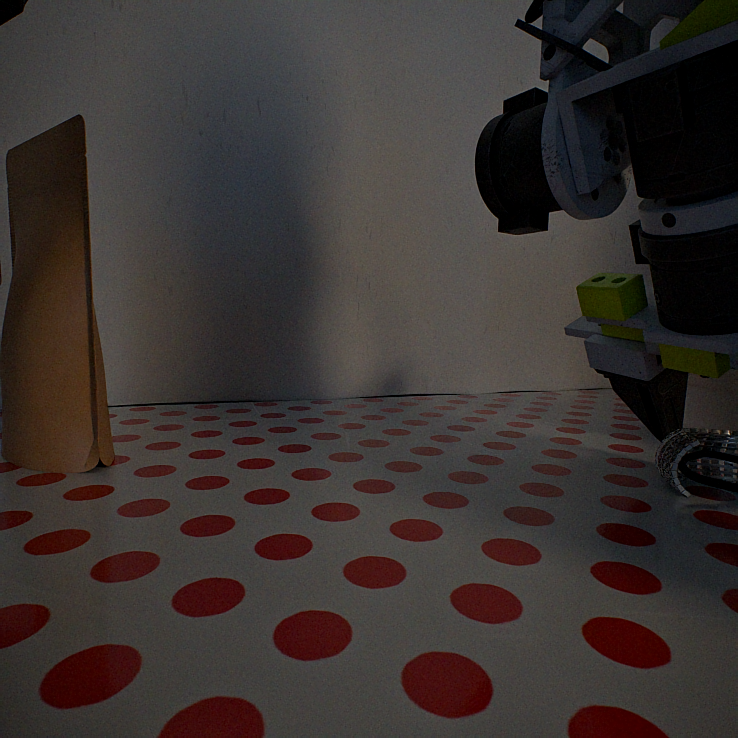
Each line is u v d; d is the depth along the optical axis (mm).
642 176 227
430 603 166
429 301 593
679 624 157
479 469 311
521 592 173
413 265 582
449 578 182
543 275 630
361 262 554
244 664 136
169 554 196
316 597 168
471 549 205
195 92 490
